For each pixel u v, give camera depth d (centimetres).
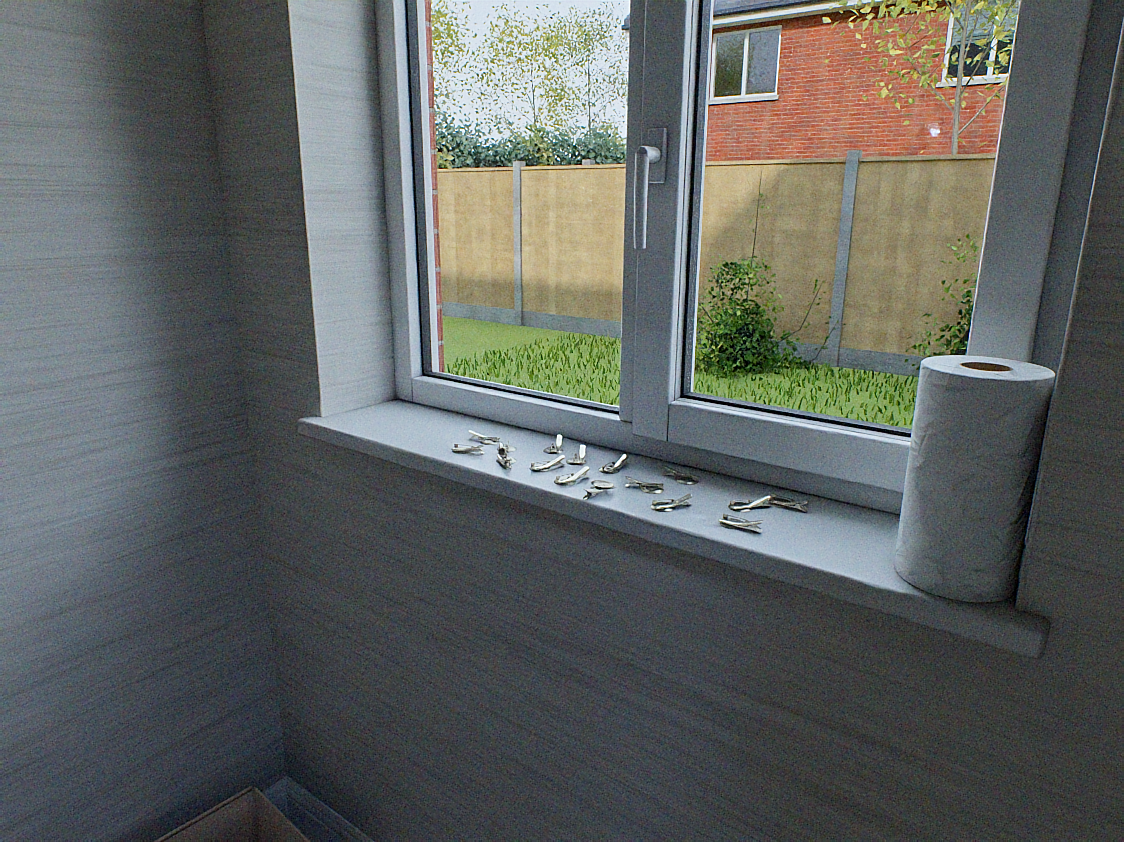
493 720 126.0
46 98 116.9
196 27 132.7
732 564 87.9
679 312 108.2
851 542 88.1
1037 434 71.1
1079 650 71.2
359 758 154.7
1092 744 72.2
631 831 112.0
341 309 136.8
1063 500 69.4
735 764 98.0
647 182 100.0
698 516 95.1
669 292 106.0
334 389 138.5
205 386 144.9
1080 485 68.3
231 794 164.9
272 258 136.1
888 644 82.3
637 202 100.3
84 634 134.8
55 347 123.6
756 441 102.8
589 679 110.6
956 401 71.4
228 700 160.4
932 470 74.4
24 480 123.2
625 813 112.0
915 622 76.6
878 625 82.5
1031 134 77.2
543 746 119.8
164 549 143.8
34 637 128.3
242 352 148.9
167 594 145.8
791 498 101.1
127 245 129.7
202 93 135.4
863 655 84.3
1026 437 70.5
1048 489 69.9
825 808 91.3
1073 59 74.0
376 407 144.2
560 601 110.8
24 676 128.1
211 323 143.7
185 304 139.2
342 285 136.1
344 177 132.7
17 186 115.9
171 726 151.0
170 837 144.7
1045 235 78.3
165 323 136.9
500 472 110.0
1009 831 78.7
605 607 105.8
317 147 127.5
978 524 72.8
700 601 95.9
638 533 95.2
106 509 134.2
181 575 147.4
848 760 88.1
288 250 132.7
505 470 110.9
